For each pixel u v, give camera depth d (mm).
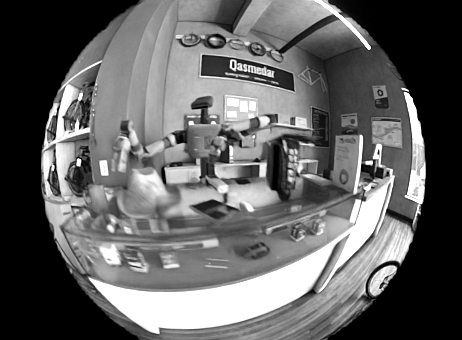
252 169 2640
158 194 484
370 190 671
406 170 1180
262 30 2084
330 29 1379
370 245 1067
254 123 828
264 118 837
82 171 834
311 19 1315
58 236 401
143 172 538
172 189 608
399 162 1376
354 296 516
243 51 2175
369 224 983
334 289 721
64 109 547
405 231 790
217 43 1997
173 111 2073
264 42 2240
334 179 701
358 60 1702
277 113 2641
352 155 545
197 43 1829
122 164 546
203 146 1031
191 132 1013
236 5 1312
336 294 655
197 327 512
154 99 1454
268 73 2403
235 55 2154
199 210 435
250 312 598
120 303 273
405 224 940
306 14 1210
